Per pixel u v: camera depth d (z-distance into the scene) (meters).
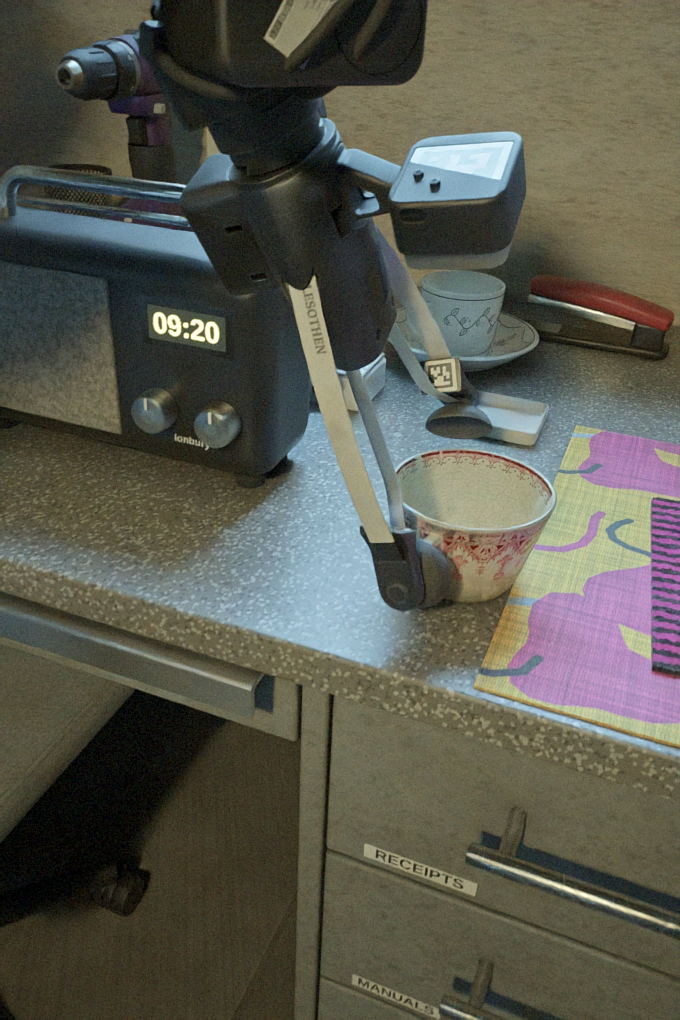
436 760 0.503
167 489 0.602
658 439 0.700
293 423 0.602
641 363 0.841
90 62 0.802
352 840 0.565
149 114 0.892
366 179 0.348
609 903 0.445
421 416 0.719
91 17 1.025
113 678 0.579
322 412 0.393
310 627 0.480
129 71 0.840
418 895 0.566
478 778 0.497
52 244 0.565
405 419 0.713
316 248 0.358
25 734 0.779
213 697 0.498
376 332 0.403
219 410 0.553
